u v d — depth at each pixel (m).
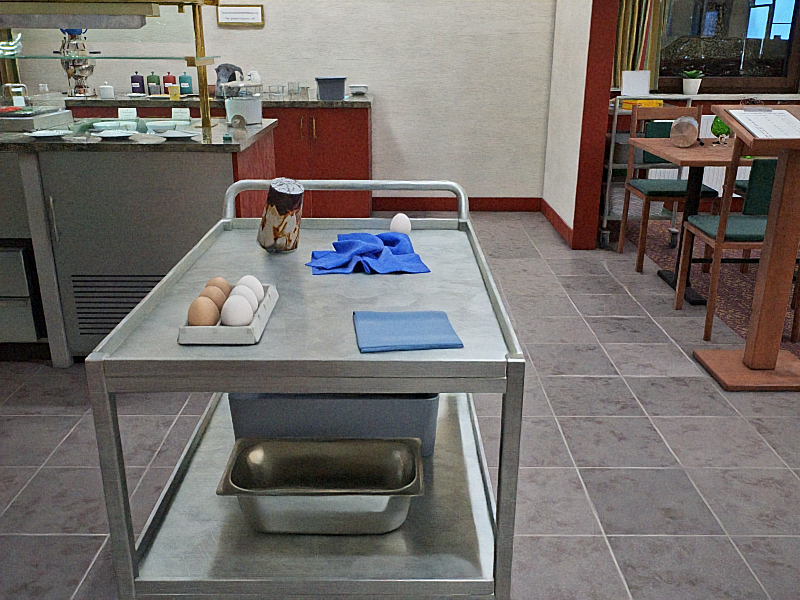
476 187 5.691
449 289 1.299
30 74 5.408
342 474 1.303
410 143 5.579
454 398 1.661
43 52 5.358
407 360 0.952
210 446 1.461
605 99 4.397
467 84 5.439
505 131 5.552
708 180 5.561
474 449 1.455
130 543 1.052
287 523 1.181
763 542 1.968
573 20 4.742
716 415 2.632
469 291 1.289
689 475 2.268
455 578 1.070
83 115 4.841
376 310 1.197
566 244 4.825
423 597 1.077
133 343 1.063
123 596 1.074
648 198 4.097
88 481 2.224
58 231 2.818
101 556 1.903
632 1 5.132
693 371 2.981
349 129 4.875
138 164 2.735
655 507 2.112
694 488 2.202
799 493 2.181
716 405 2.704
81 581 1.816
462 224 1.686
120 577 1.063
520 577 1.834
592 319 3.530
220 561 1.140
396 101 5.478
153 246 2.839
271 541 1.186
